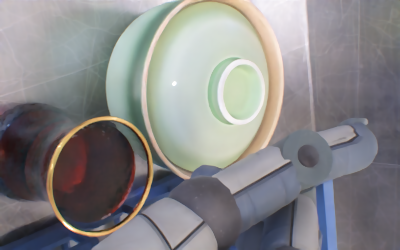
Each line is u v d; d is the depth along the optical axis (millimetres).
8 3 324
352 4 468
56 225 354
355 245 538
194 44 320
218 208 146
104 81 374
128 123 282
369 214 515
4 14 323
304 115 524
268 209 155
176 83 316
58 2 345
